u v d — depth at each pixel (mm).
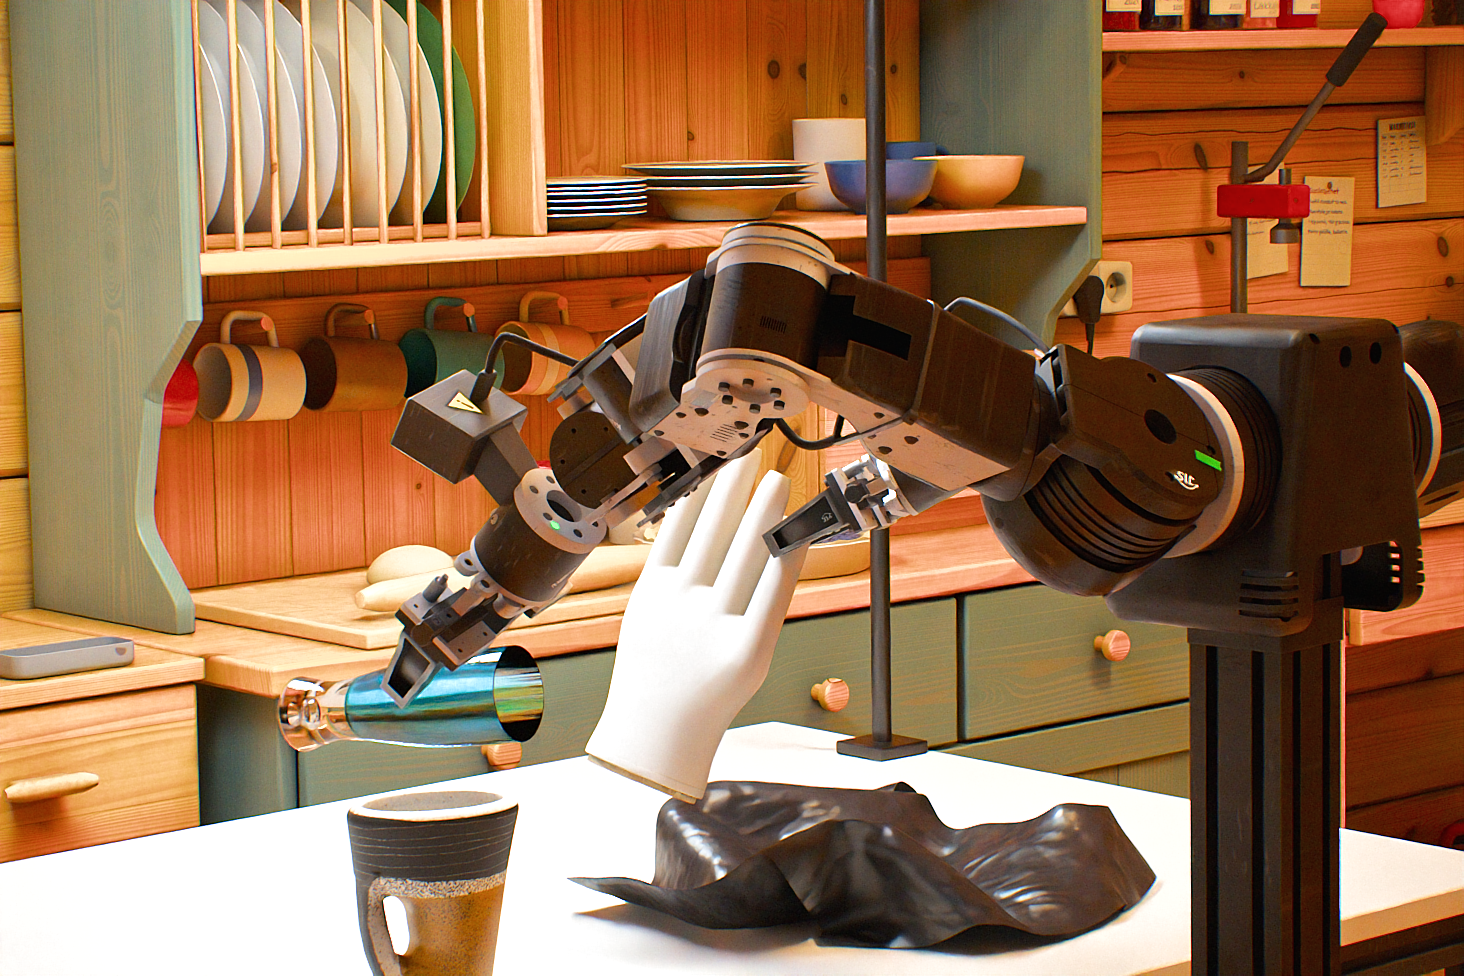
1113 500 1808
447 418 1950
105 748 3170
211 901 2681
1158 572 1939
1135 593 1948
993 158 4050
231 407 3567
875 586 3185
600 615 3432
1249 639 1956
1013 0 4167
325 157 3434
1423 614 4118
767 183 3849
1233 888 1982
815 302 1743
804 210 4106
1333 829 1997
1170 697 3994
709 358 1730
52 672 3138
